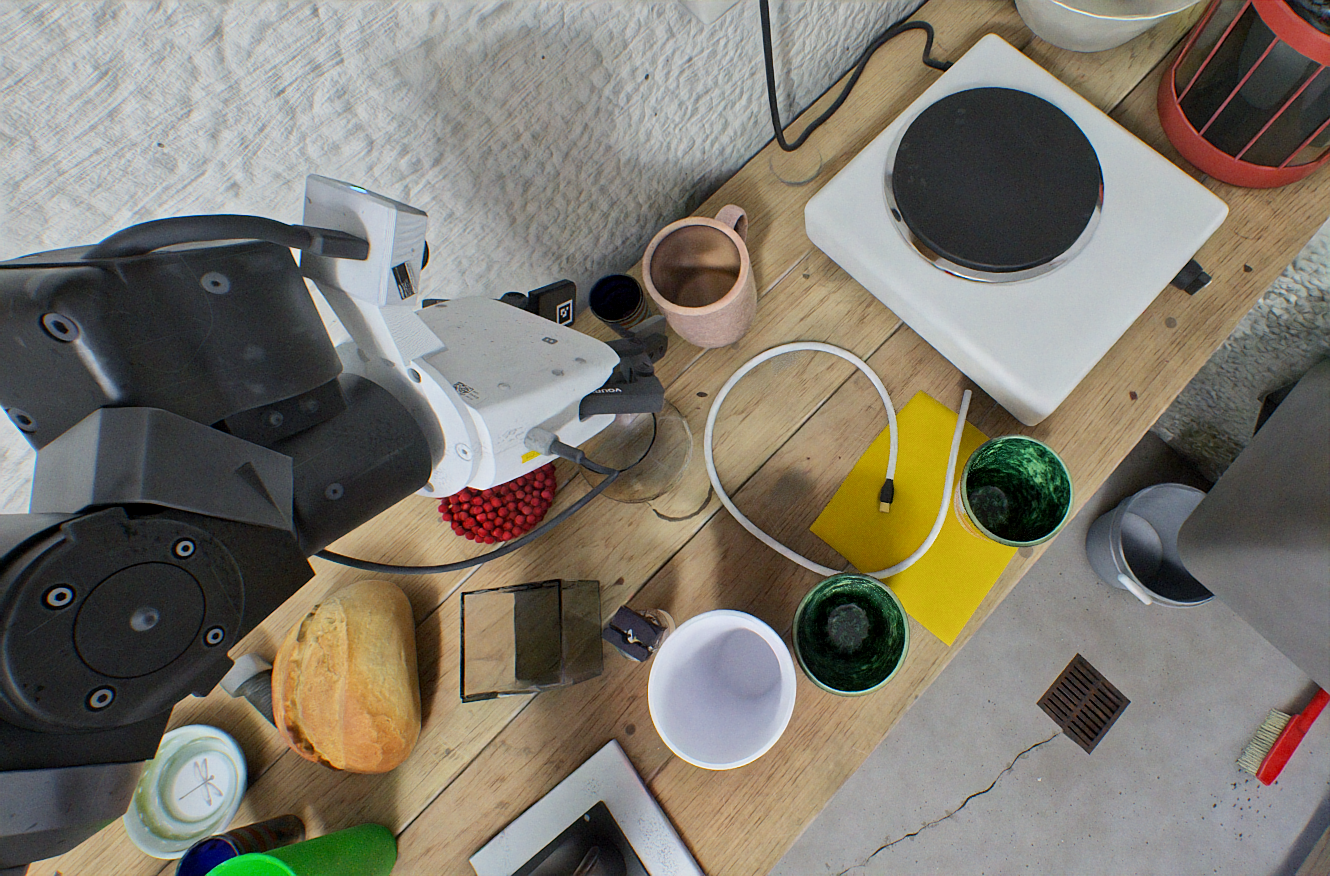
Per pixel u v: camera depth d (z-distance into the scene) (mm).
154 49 259
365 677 433
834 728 487
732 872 465
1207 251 579
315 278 209
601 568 519
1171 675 1302
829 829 1242
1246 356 1048
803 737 486
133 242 155
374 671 437
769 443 542
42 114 247
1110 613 1332
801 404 550
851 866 1226
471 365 264
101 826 140
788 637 504
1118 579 1153
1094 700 1293
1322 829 1231
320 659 428
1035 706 1291
